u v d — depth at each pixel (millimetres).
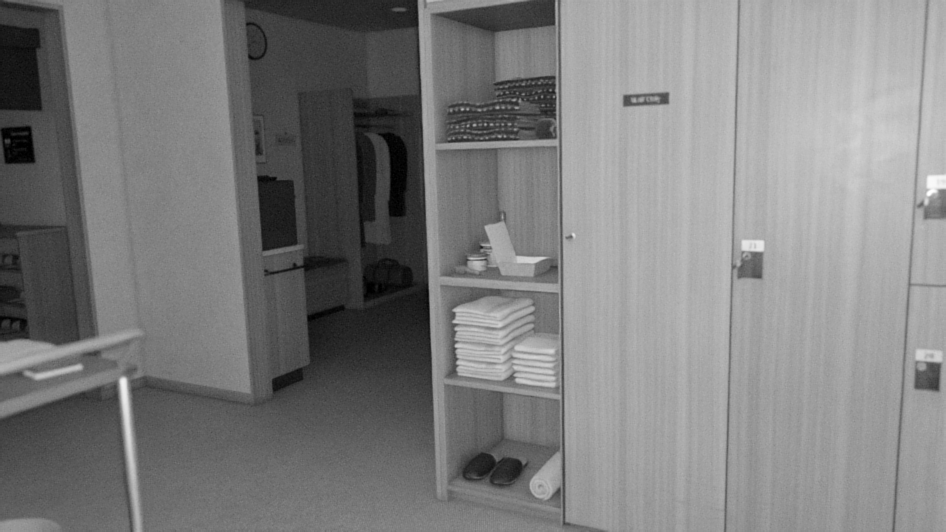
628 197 2272
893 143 1921
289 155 6167
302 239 6360
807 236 2051
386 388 4133
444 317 2684
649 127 2210
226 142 3728
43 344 1661
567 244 2389
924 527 2022
